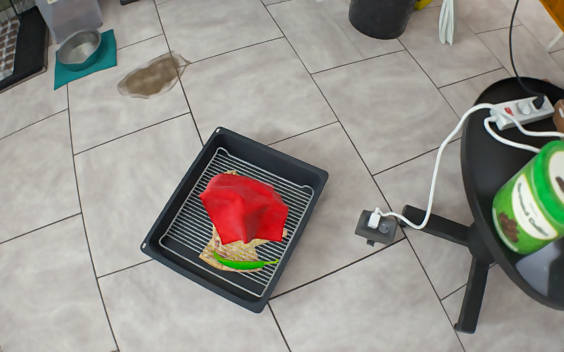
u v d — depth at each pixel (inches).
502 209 22.77
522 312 38.83
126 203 44.29
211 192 39.51
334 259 42.28
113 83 53.53
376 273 41.58
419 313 39.24
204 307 38.84
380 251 42.91
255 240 41.78
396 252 42.88
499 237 23.36
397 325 38.56
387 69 57.03
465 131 27.18
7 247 39.75
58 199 43.83
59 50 53.25
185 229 43.12
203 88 53.42
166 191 45.41
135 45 57.67
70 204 43.64
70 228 42.06
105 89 52.93
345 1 65.22
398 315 39.14
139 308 38.14
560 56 64.39
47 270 39.04
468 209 45.89
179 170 46.91
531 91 27.83
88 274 39.46
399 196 46.48
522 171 21.45
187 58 56.29
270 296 39.89
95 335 35.94
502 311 39.05
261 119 51.15
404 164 48.78
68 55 55.79
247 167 46.19
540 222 19.19
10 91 52.59
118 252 41.16
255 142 45.10
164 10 62.24
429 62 58.60
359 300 39.98
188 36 58.79
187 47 57.50
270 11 62.56
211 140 44.98
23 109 50.75
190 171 42.84
